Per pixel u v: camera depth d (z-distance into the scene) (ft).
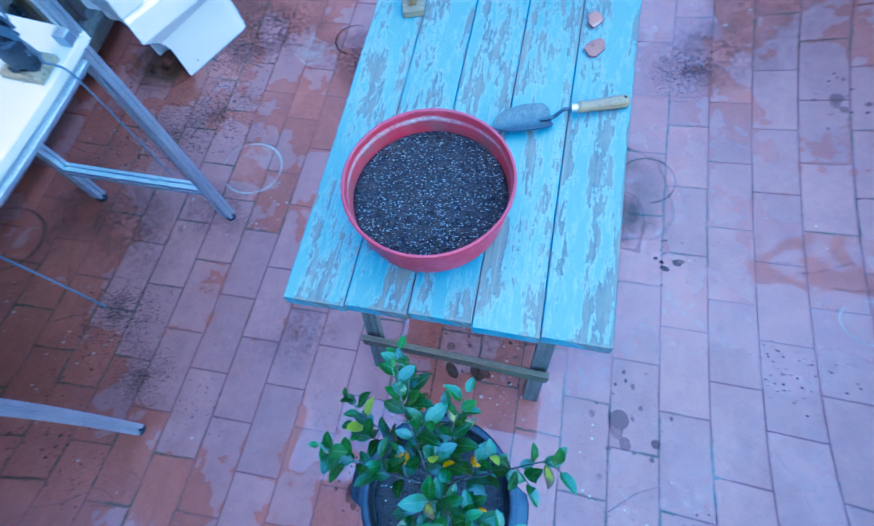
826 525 5.042
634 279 6.120
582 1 4.572
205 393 6.017
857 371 5.536
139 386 6.133
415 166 3.684
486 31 4.543
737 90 7.063
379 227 3.498
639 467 5.311
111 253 6.906
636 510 5.163
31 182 7.470
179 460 5.746
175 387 6.085
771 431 5.358
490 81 4.318
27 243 7.068
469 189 3.560
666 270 6.125
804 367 5.580
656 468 5.295
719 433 5.383
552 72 4.293
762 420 5.404
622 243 6.319
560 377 5.729
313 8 8.461
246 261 6.686
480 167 3.627
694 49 7.409
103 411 6.051
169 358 6.237
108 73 4.752
